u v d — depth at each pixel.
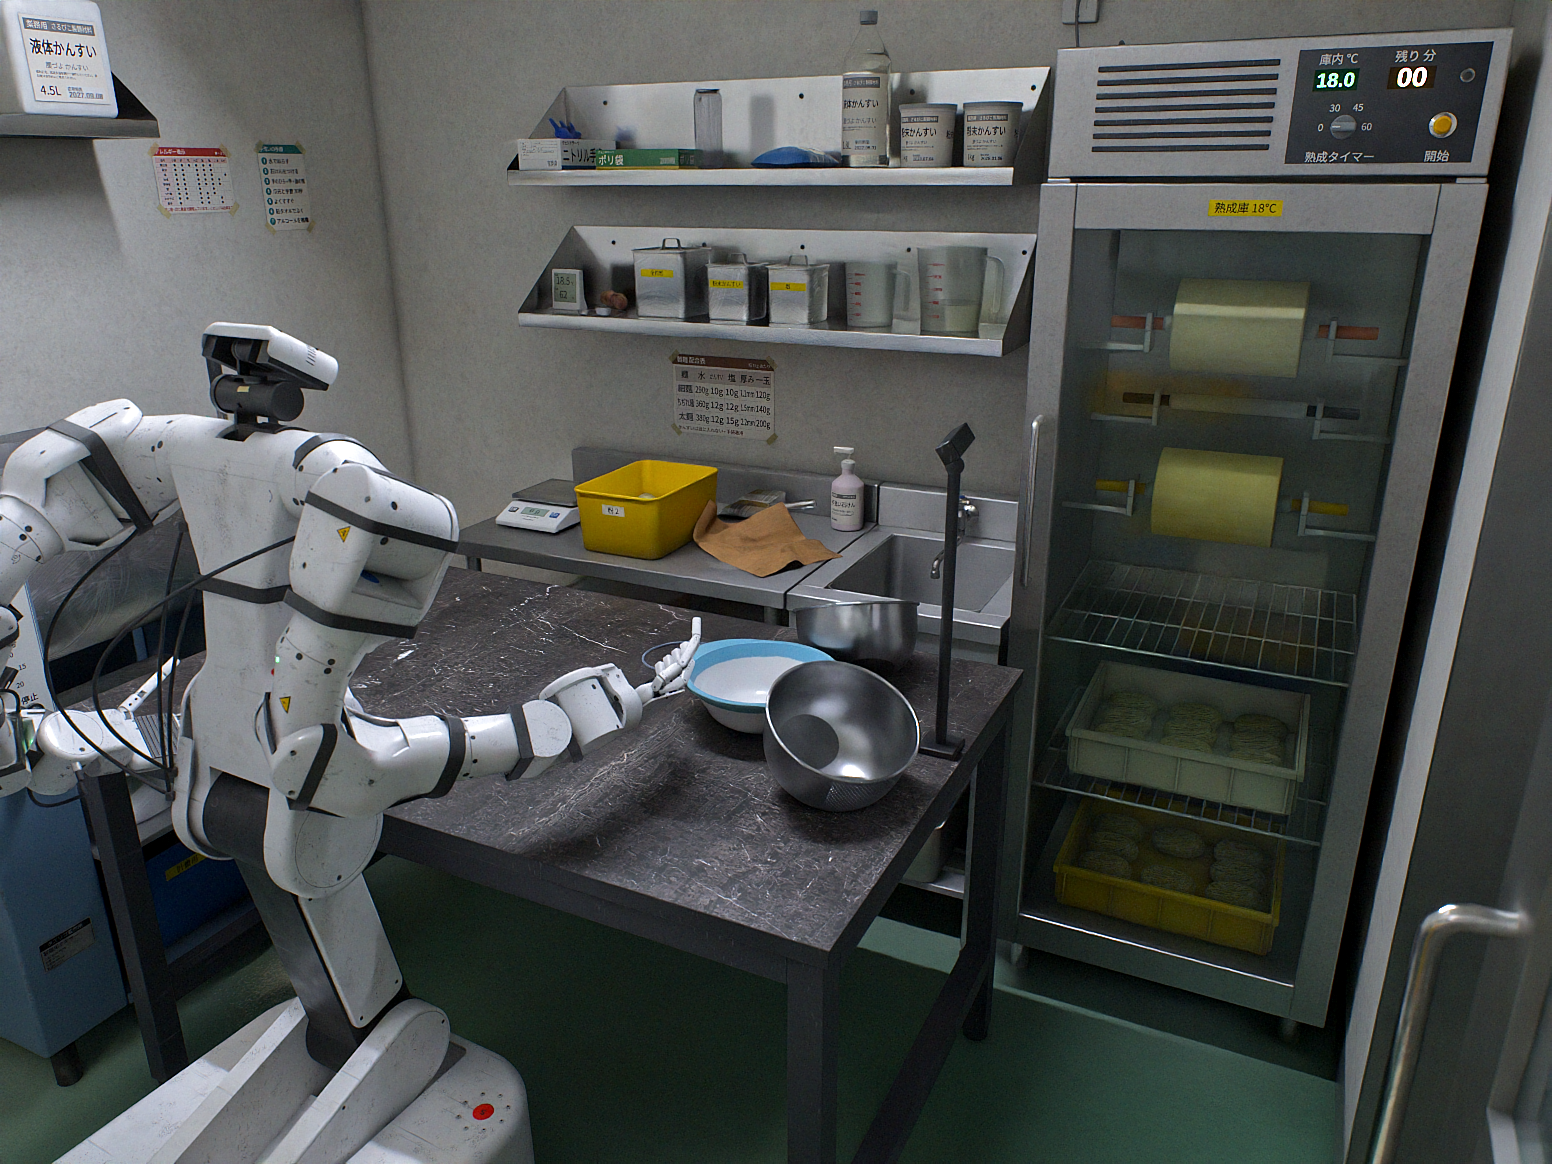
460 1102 1.628
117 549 1.418
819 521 2.875
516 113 3.008
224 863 2.445
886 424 2.821
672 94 2.797
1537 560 1.407
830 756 1.697
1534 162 1.526
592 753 1.749
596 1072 2.189
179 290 2.745
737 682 1.924
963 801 2.637
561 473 3.307
